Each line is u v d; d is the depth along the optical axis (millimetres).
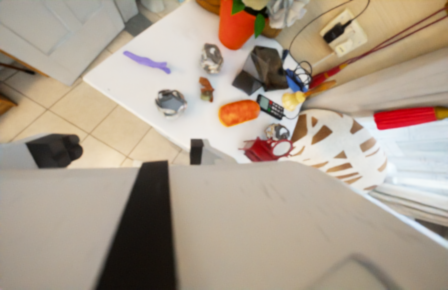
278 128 378
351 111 531
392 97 379
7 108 696
